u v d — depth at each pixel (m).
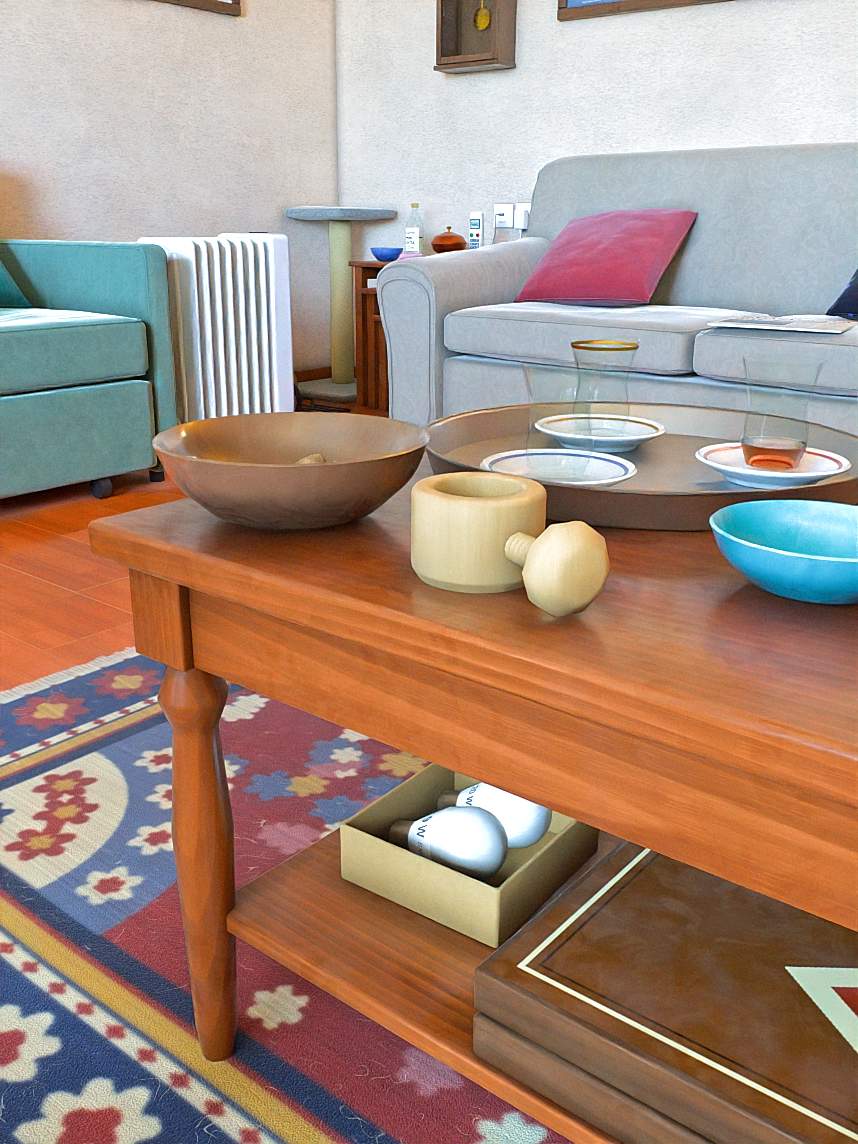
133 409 2.563
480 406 2.972
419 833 0.837
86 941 0.981
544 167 3.439
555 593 0.516
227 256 2.783
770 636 0.516
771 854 0.467
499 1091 0.650
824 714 0.434
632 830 0.512
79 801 1.219
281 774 1.283
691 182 3.113
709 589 0.582
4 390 2.293
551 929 0.682
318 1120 0.787
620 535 0.682
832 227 2.875
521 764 0.547
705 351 2.481
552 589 0.515
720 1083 0.559
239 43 3.758
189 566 0.644
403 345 3.050
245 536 0.673
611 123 3.475
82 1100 0.801
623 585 0.587
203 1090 0.814
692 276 3.133
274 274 2.919
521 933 0.678
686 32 3.248
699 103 3.276
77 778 1.269
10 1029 0.871
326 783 1.264
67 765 1.299
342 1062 0.842
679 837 0.496
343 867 0.840
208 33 3.649
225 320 2.848
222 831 0.774
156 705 1.463
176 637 0.703
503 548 0.563
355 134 4.158
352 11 4.024
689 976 0.640
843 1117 0.538
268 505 0.637
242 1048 0.856
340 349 4.203
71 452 2.453
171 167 3.645
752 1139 0.542
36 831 1.157
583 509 0.696
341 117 4.182
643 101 3.388
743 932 0.680
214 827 0.769
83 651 1.661
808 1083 0.560
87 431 2.474
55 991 0.916
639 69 3.370
